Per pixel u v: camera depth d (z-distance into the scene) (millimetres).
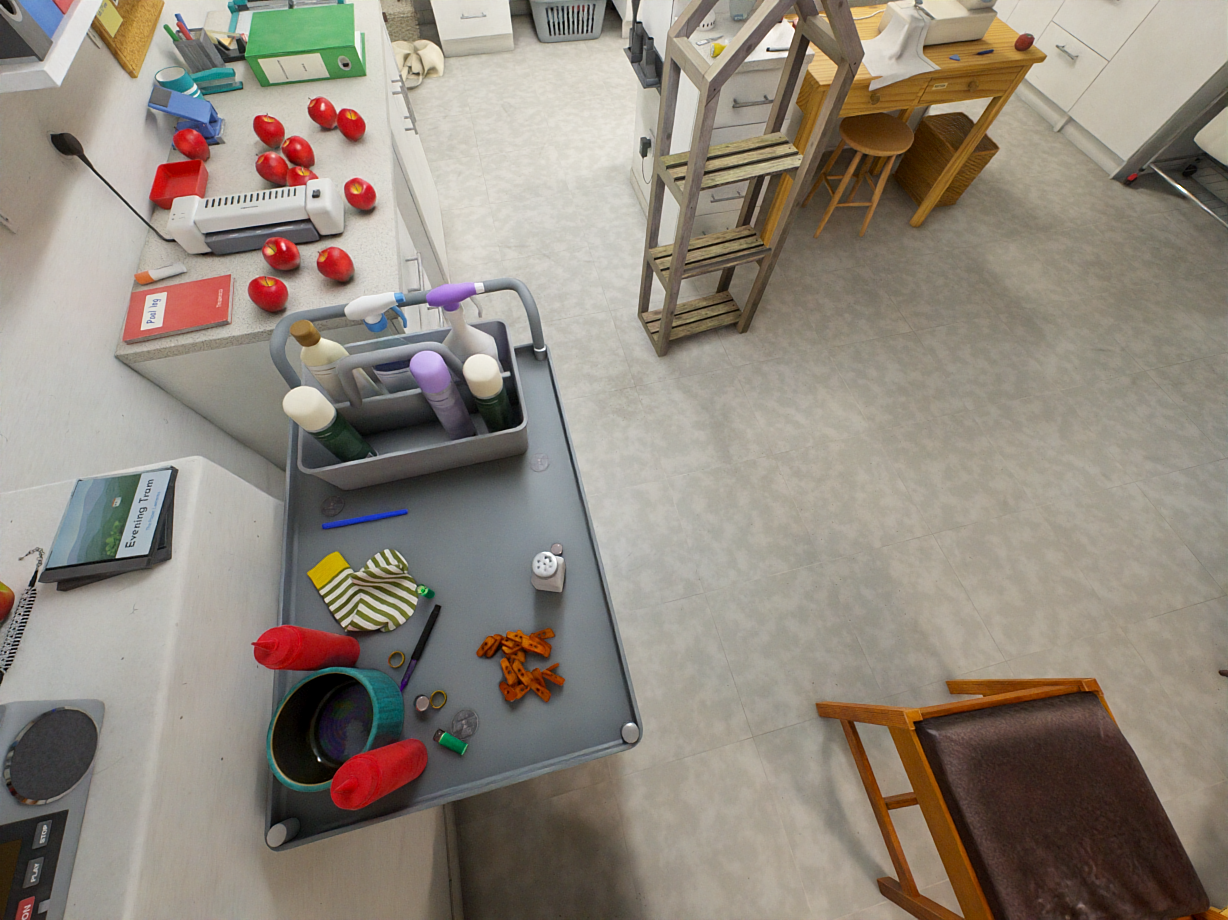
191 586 599
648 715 1438
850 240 2411
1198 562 1675
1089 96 2663
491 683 699
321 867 729
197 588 608
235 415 1206
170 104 1215
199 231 1047
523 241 2378
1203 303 2242
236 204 1060
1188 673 1510
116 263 1023
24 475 755
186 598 588
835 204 2261
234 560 686
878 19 1899
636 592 1604
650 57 1849
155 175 1169
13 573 586
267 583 748
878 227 2458
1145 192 2617
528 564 780
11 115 862
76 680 534
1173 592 1626
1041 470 1832
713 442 1870
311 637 600
